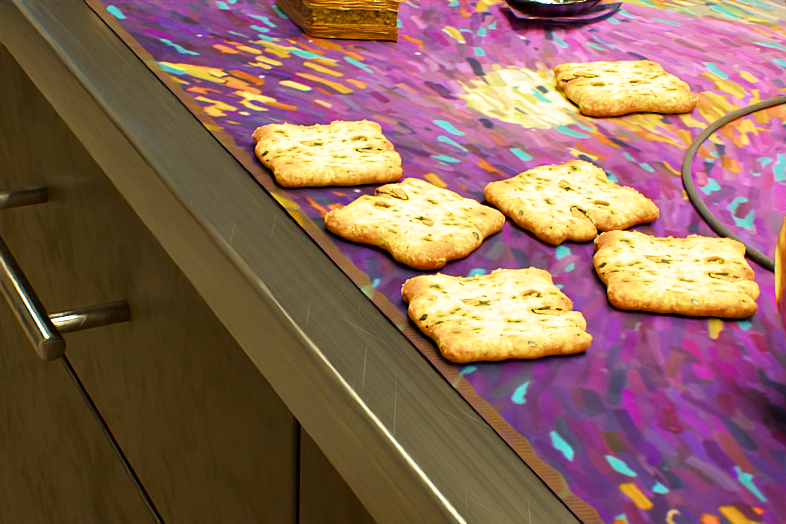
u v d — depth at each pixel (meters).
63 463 0.893
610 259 0.496
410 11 0.707
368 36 0.674
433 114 0.609
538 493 0.401
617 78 0.631
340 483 0.517
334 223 0.515
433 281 0.479
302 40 0.674
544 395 0.439
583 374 0.449
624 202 0.531
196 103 0.611
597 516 0.392
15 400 0.986
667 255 0.500
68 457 0.878
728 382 0.448
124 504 0.783
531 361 0.454
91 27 0.682
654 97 0.615
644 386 0.445
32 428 0.953
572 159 0.576
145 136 0.585
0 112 0.879
